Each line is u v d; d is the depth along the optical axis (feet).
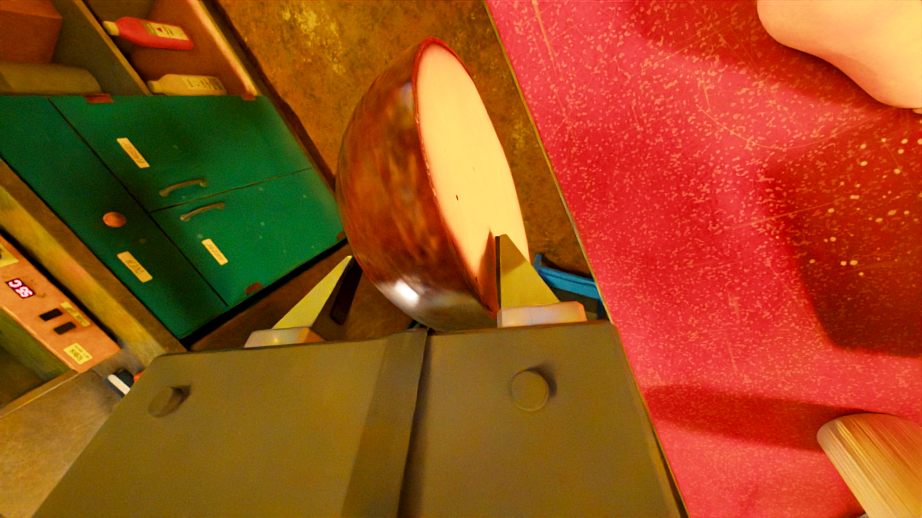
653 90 0.656
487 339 0.185
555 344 0.173
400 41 3.521
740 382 0.909
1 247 2.334
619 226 0.811
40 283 2.438
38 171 2.257
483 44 3.270
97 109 2.629
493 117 3.581
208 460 0.177
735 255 0.754
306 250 3.928
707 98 0.633
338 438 0.167
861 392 0.810
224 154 3.412
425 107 0.287
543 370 0.165
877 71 0.473
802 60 0.565
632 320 0.929
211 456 0.178
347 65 3.851
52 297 2.468
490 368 0.173
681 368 0.952
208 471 0.173
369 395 0.180
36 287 2.417
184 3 3.793
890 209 0.622
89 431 3.396
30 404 3.137
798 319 0.776
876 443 0.773
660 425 1.087
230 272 3.127
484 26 3.192
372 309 4.699
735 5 0.560
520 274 0.312
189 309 2.764
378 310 4.796
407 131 0.263
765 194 0.677
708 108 0.640
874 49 0.443
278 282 4.251
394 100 0.275
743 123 0.634
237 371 0.217
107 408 3.547
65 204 2.322
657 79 0.645
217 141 3.388
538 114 0.749
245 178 3.532
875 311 0.714
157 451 0.189
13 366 3.118
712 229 0.744
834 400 0.843
